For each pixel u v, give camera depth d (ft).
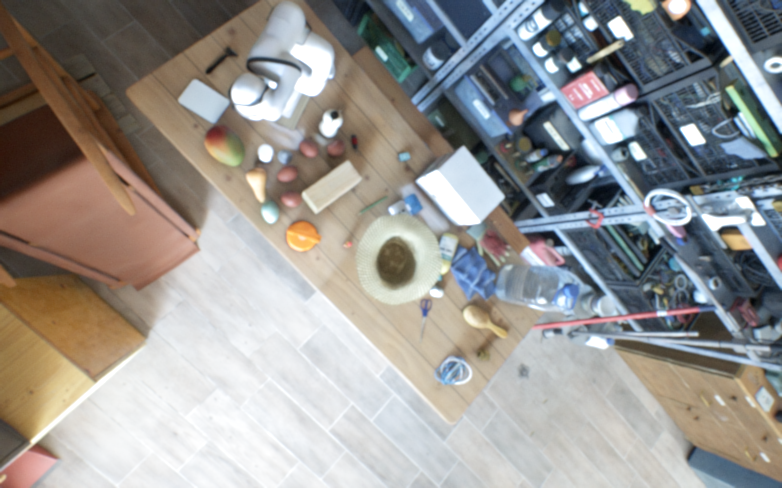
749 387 6.925
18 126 4.803
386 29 7.643
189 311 6.836
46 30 6.441
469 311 5.666
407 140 5.594
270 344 7.215
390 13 7.082
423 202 5.612
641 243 7.828
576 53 5.478
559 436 9.033
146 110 4.592
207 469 6.772
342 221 5.231
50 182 4.047
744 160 4.748
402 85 8.354
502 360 5.852
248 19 5.015
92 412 6.315
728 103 4.487
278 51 3.228
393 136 5.532
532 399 8.871
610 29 4.823
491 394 8.557
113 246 5.490
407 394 7.967
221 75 4.872
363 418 7.661
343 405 7.557
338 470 7.452
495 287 5.855
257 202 4.912
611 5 4.813
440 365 5.539
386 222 5.096
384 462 7.735
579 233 7.764
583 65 5.288
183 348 6.772
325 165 5.206
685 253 6.103
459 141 8.287
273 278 7.302
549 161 7.238
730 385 7.167
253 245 7.229
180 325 6.780
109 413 6.385
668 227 5.902
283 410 7.214
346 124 5.330
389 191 5.463
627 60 4.834
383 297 5.031
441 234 5.669
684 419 9.382
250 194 4.892
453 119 8.127
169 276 6.774
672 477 10.011
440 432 8.137
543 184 7.243
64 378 4.313
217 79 4.855
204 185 7.034
